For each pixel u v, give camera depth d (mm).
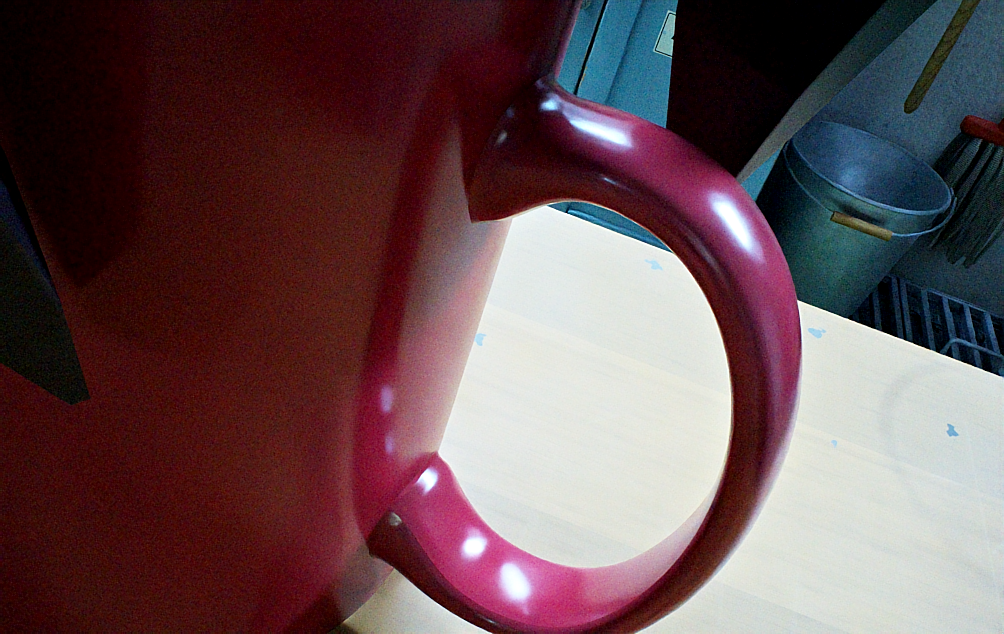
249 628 122
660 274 234
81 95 71
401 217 89
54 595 110
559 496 169
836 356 226
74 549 105
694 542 105
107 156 74
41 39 68
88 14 67
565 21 93
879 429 208
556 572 133
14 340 63
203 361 89
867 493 191
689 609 158
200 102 72
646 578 115
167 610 114
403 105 80
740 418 94
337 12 71
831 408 210
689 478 181
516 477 170
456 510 133
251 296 86
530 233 233
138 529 103
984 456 211
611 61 1349
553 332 205
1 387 91
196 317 86
